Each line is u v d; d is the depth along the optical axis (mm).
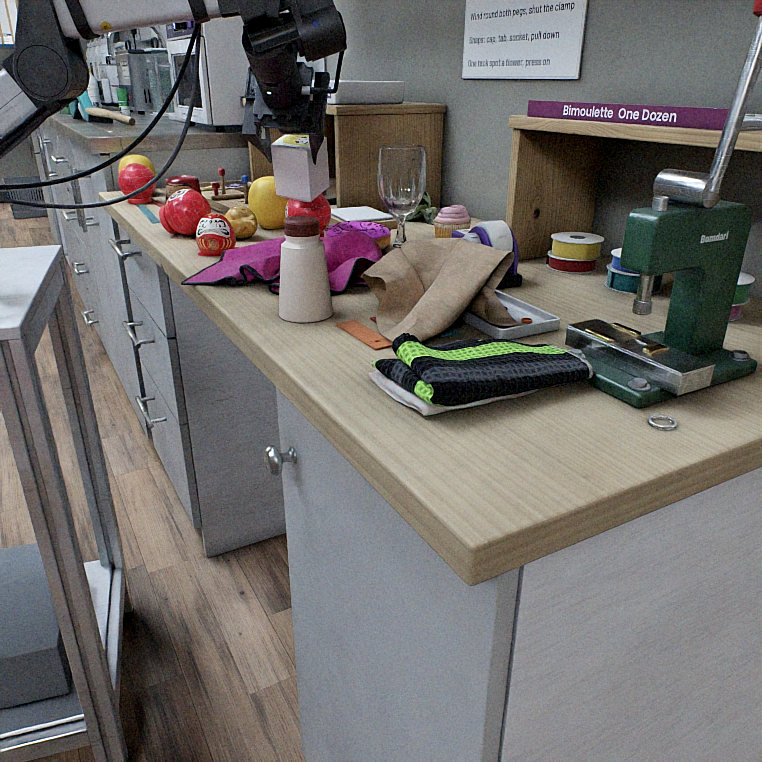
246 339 709
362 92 1232
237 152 1686
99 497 1256
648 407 548
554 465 466
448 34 1254
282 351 658
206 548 1547
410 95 1406
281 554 1572
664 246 534
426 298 689
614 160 977
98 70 3486
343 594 695
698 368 536
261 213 1157
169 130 1723
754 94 781
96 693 972
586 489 439
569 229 1011
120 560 1316
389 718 650
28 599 1084
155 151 1592
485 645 456
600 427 516
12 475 1880
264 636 1342
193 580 1490
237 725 1157
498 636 448
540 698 502
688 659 607
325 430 556
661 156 907
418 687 572
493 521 407
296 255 708
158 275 1265
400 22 1384
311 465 701
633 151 945
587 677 526
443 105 1296
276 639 1335
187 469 1449
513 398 563
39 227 4964
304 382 591
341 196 1267
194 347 1351
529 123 875
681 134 686
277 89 854
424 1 1298
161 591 1458
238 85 1635
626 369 577
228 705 1194
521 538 403
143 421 1869
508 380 539
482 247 698
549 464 467
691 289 590
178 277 951
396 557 557
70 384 1148
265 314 760
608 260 989
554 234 946
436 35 1287
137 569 1523
